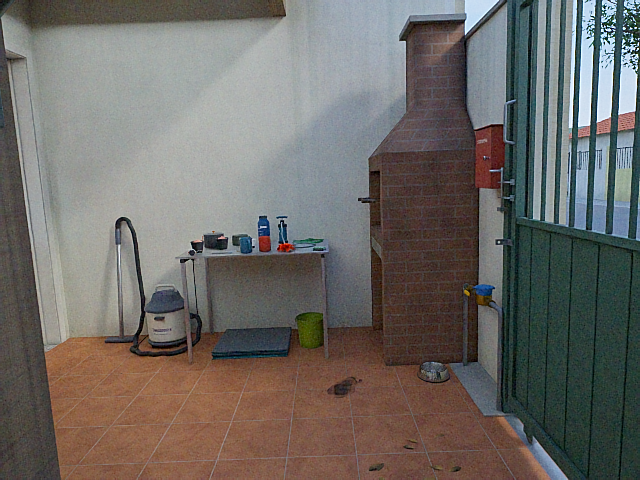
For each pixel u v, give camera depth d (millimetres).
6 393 293
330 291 3410
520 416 1935
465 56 2727
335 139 3254
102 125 3233
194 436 2034
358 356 2874
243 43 3159
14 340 302
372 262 3274
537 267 1765
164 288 3401
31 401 317
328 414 2180
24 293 314
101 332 3446
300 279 3396
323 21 3142
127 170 3278
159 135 3244
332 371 2665
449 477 1694
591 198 1395
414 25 2658
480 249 2592
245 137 3249
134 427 2129
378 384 2475
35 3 3117
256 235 3348
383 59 3179
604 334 1352
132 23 3138
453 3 3129
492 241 2402
